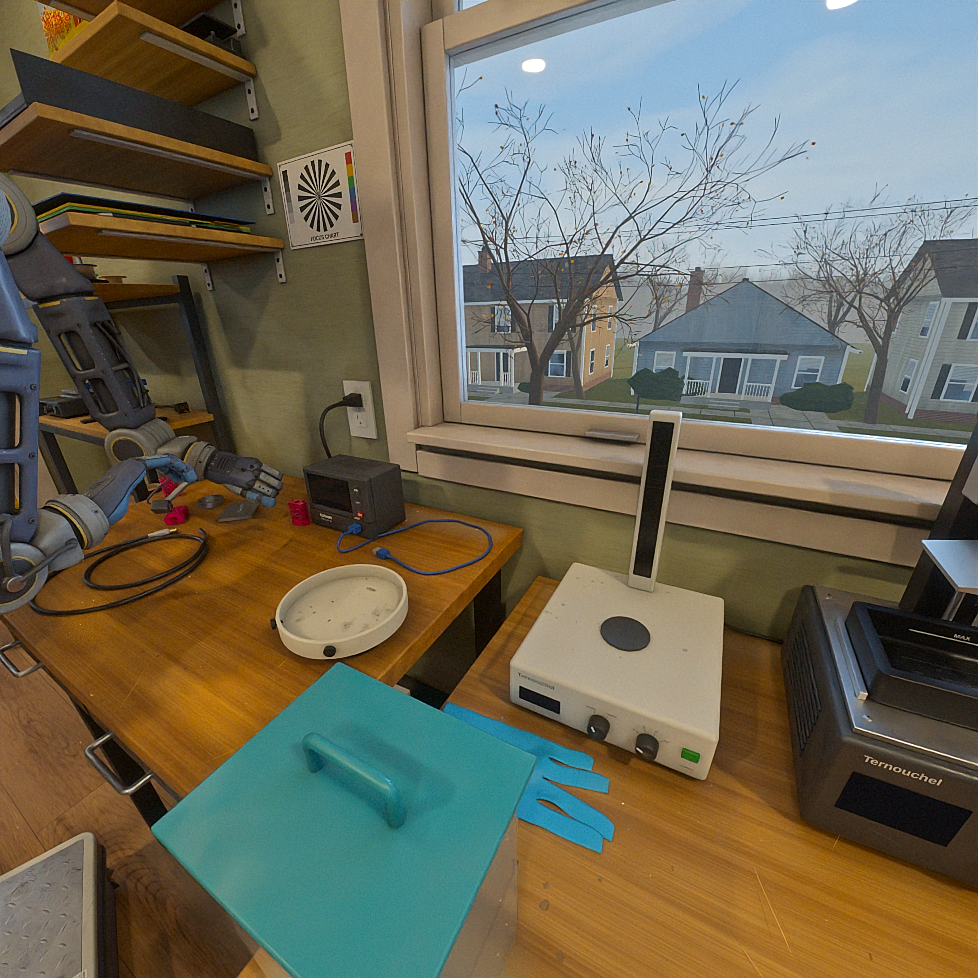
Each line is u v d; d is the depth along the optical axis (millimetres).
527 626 641
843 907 319
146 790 928
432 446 797
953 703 318
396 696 281
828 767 341
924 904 316
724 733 467
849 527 508
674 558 648
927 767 303
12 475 370
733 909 323
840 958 291
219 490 942
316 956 162
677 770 419
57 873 794
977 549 336
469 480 764
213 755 362
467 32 557
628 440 635
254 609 550
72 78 512
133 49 596
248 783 227
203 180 751
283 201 754
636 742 418
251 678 442
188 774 346
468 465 753
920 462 495
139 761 472
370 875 188
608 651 489
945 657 386
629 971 293
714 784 415
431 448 800
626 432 654
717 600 570
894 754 313
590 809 397
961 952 288
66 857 820
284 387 939
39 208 604
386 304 713
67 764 1190
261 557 671
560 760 442
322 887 183
